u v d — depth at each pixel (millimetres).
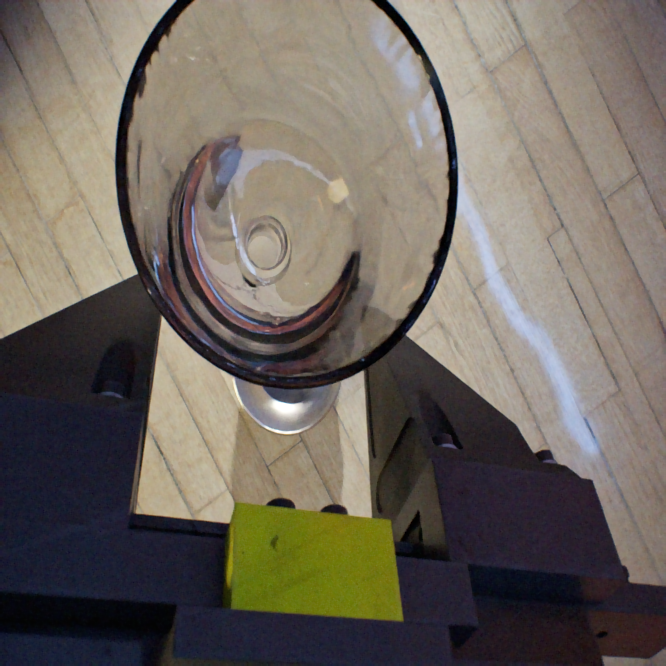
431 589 113
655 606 140
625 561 451
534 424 449
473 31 439
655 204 441
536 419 448
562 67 438
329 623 93
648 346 445
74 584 95
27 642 89
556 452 449
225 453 454
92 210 450
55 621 99
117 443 112
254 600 91
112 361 134
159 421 455
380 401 168
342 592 96
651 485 448
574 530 132
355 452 452
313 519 102
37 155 449
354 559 100
